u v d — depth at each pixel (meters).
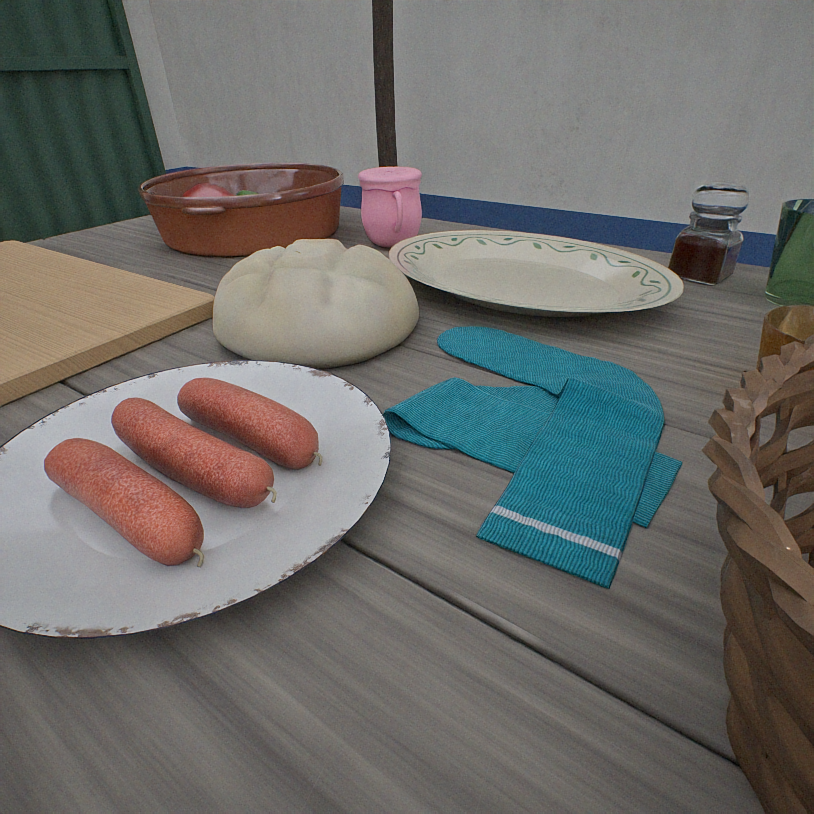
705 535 0.288
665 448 0.354
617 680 0.222
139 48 2.136
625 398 0.376
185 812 0.186
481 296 0.521
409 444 0.364
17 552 0.273
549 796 0.187
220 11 1.929
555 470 0.328
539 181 1.538
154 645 0.241
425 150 1.705
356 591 0.263
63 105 1.971
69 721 0.213
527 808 0.185
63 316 0.522
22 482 0.318
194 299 0.553
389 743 0.203
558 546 0.280
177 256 0.754
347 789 0.191
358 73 1.719
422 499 0.318
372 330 0.449
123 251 0.782
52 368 0.442
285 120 1.983
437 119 1.634
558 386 0.414
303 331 0.434
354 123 1.814
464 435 0.362
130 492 0.270
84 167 2.087
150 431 0.321
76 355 0.455
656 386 0.421
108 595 0.247
